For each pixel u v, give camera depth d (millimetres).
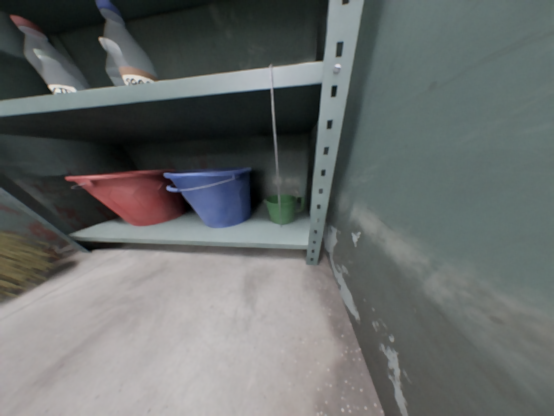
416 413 115
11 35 370
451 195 88
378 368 166
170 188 332
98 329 248
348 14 133
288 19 349
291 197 475
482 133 74
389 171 144
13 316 276
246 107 230
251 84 172
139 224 465
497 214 69
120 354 214
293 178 598
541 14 56
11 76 369
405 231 124
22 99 209
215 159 584
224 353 211
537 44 57
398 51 130
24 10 341
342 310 264
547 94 55
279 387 177
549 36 54
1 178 338
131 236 408
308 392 173
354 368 191
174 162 611
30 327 256
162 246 492
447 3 90
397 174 133
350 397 168
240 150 551
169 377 189
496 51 69
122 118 259
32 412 166
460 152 83
